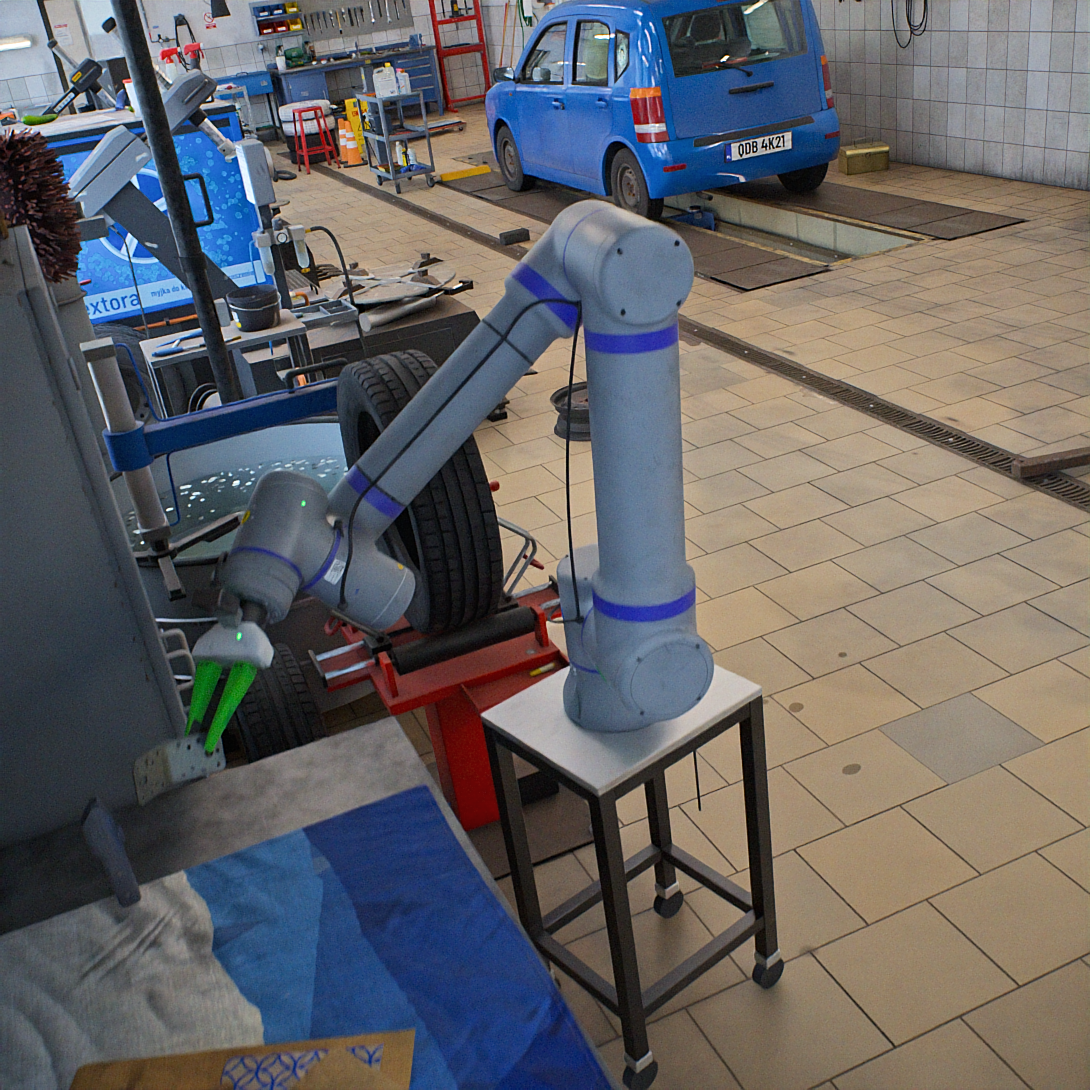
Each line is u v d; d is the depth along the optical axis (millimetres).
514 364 1753
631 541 1762
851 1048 2315
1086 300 6102
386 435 1776
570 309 1730
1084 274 6492
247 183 4740
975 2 8544
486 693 2639
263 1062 1337
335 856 1637
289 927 1526
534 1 14636
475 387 1748
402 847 1636
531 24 15421
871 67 9741
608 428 1695
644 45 8045
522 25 15683
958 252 7186
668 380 1670
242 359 5263
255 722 2602
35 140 3291
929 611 3673
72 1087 1341
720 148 8268
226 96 15342
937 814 2867
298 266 7817
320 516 1651
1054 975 2410
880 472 4597
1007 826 2803
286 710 2628
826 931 2585
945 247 7320
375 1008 1390
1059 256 6851
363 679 2720
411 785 1758
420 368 2494
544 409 5669
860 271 7086
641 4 8075
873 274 6996
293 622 3192
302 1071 1321
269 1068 1330
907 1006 2386
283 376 5073
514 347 1739
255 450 3976
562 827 2973
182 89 4754
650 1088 2290
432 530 2379
